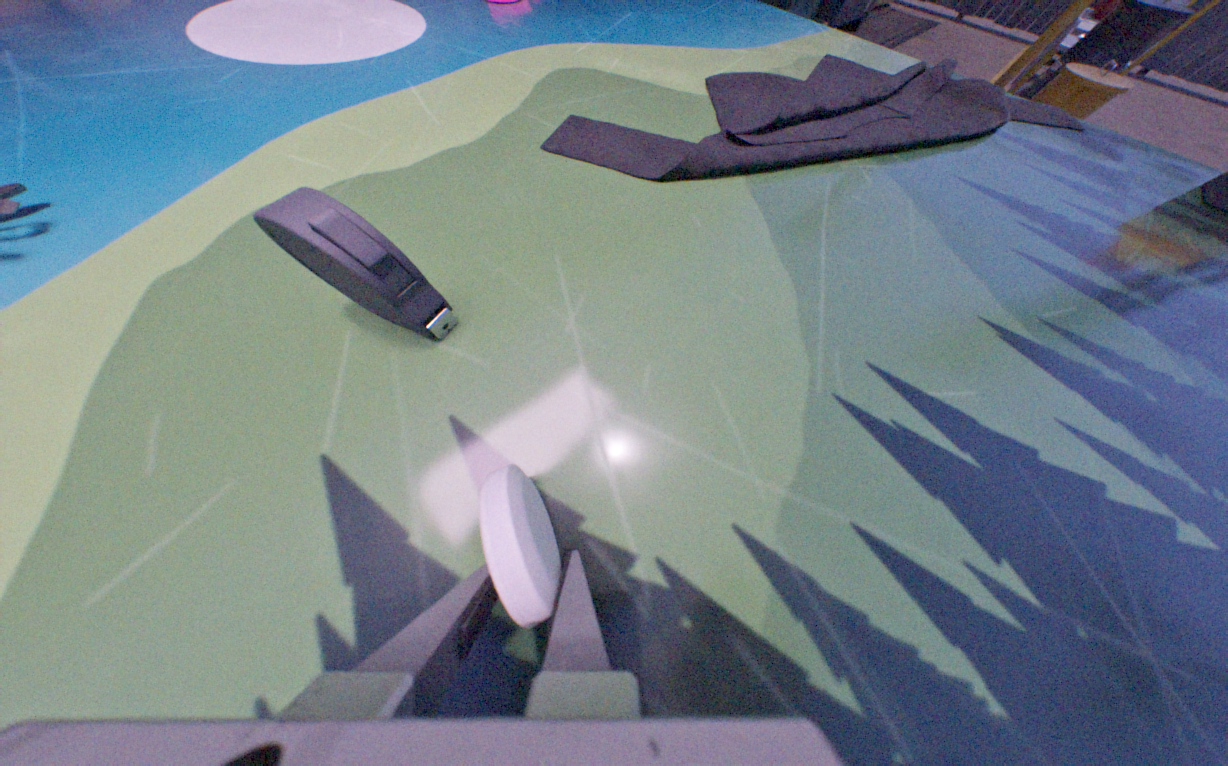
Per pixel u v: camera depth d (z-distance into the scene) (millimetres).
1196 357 195
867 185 263
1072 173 307
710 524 125
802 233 223
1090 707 107
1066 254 238
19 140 201
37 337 139
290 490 118
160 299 153
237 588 103
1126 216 275
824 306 189
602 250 197
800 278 200
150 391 132
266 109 242
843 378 165
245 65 273
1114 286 224
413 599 106
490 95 284
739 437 144
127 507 111
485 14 385
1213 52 3023
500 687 97
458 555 113
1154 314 212
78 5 302
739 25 451
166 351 141
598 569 114
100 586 101
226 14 321
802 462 141
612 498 126
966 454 149
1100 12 2467
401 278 124
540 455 132
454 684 97
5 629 94
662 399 150
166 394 132
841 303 192
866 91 316
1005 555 129
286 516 114
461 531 116
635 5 455
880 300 196
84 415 125
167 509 112
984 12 3735
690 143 268
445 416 137
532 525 82
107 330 143
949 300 202
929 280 210
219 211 185
